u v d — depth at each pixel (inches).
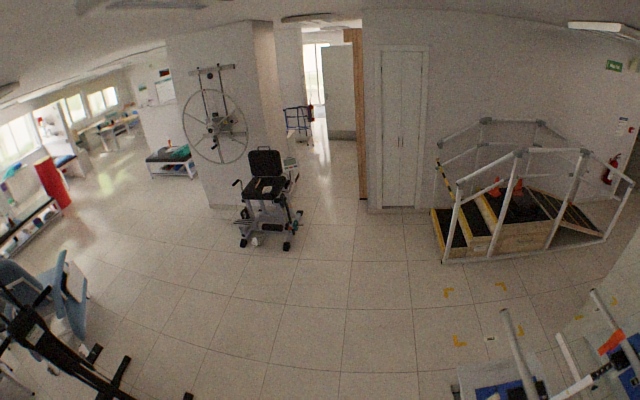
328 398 54.45
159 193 146.39
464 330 73.48
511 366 58.14
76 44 35.12
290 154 151.11
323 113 300.18
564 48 91.96
